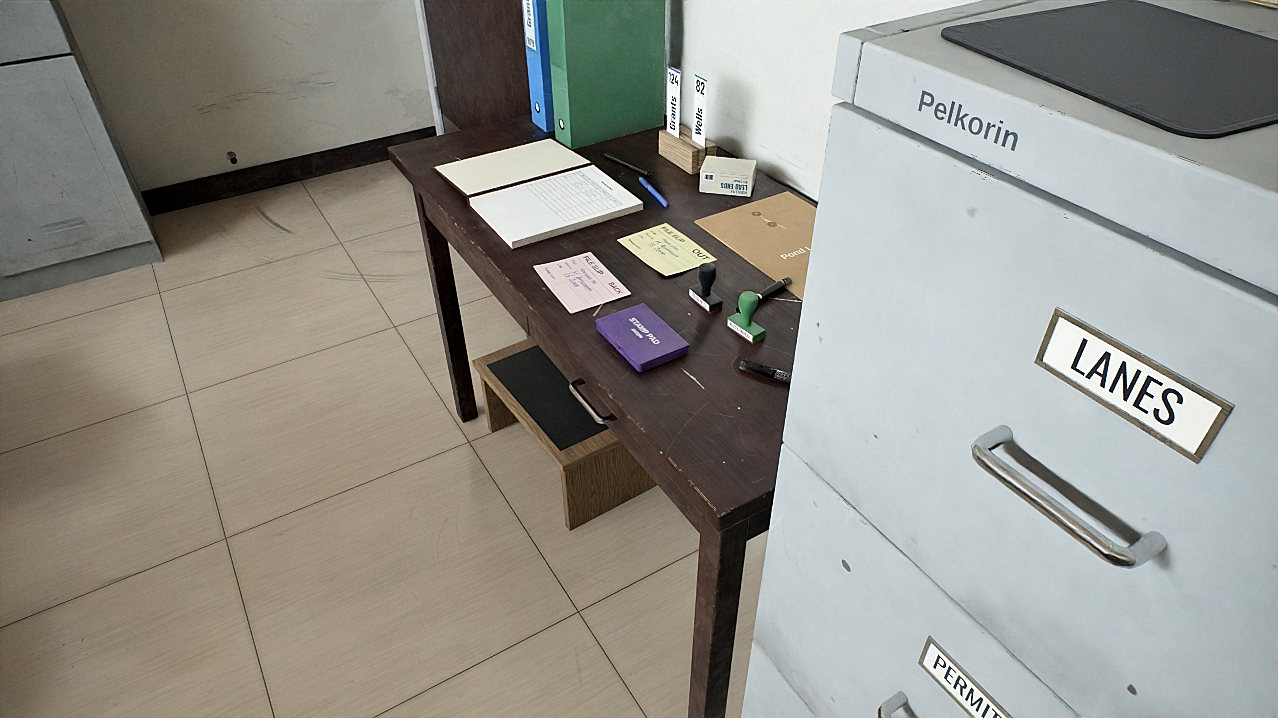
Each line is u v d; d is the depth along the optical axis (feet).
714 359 3.750
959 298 1.588
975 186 1.469
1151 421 1.324
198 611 5.613
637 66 5.506
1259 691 1.322
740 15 5.040
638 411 3.475
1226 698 1.378
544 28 5.391
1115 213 1.262
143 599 5.694
